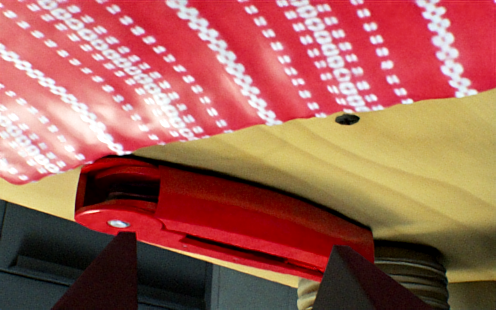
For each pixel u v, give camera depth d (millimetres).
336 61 169
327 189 297
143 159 273
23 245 1377
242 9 159
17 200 325
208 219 272
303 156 265
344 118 232
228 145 258
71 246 1460
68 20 164
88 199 281
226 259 317
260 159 269
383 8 153
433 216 324
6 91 196
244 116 191
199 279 1716
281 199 295
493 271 414
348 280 63
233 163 274
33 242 1395
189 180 273
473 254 382
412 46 161
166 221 268
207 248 302
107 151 214
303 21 160
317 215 307
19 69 186
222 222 275
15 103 201
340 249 67
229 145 258
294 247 295
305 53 168
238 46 171
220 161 272
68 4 158
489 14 150
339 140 250
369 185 290
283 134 247
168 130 200
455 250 376
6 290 1328
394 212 321
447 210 316
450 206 311
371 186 291
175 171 273
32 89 195
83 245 1483
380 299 58
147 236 288
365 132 243
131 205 262
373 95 174
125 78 186
